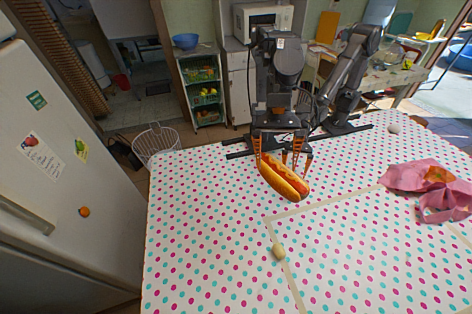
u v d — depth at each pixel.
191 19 1.708
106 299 0.948
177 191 0.721
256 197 0.696
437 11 2.152
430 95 2.753
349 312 0.466
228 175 0.770
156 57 4.082
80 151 0.788
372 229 0.606
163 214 0.657
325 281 0.511
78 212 0.689
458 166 0.779
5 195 0.417
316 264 0.540
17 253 0.517
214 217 0.645
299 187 0.364
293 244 0.579
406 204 0.665
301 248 0.571
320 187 0.721
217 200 0.691
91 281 0.764
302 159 0.824
